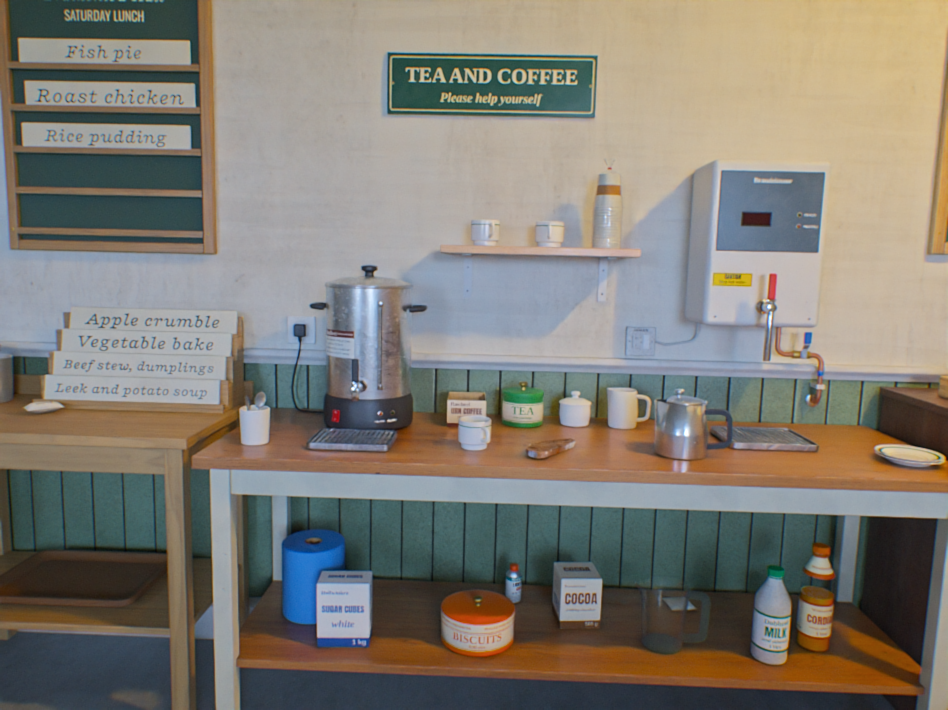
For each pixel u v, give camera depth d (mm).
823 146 2033
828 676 1714
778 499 1620
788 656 1799
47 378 2005
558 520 2195
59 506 2242
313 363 2149
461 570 2225
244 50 2052
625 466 1614
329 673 2092
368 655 1757
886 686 1680
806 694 2045
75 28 2048
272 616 1938
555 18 2013
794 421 2130
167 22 2037
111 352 2061
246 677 2062
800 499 1619
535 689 2038
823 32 1994
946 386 1917
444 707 1945
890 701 2008
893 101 2011
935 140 2021
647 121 2040
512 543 2208
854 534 2080
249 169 2095
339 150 2079
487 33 2024
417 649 1790
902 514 1615
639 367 2107
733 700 2008
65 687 1994
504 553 2213
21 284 2162
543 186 2073
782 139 2034
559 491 1635
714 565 2196
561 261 2099
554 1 2007
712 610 2033
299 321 2136
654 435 1922
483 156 2068
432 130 2063
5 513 2203
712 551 2190
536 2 2009
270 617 1932
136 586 1972
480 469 1593
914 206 2046
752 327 2105
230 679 1711
